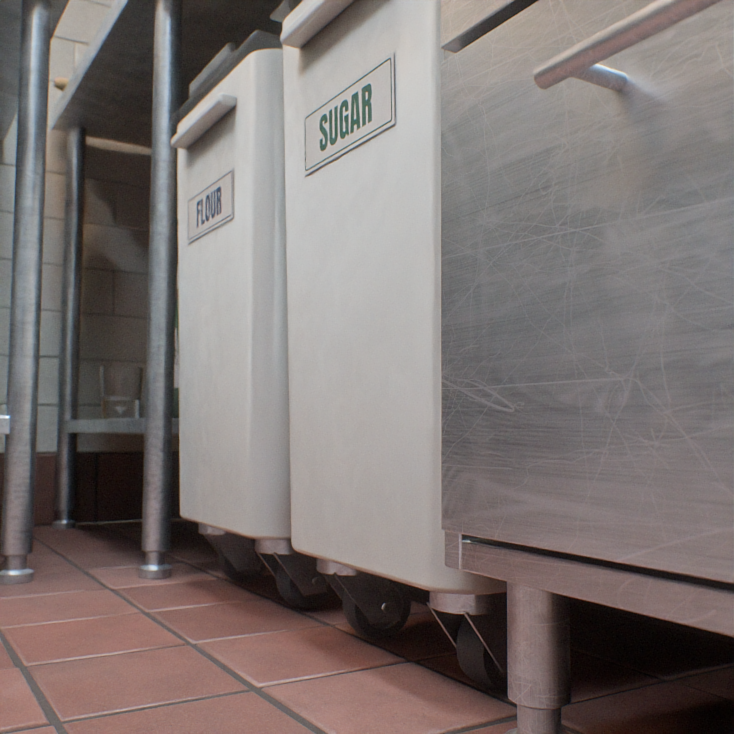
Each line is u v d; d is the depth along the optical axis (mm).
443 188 513
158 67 1183
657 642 803
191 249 1070
